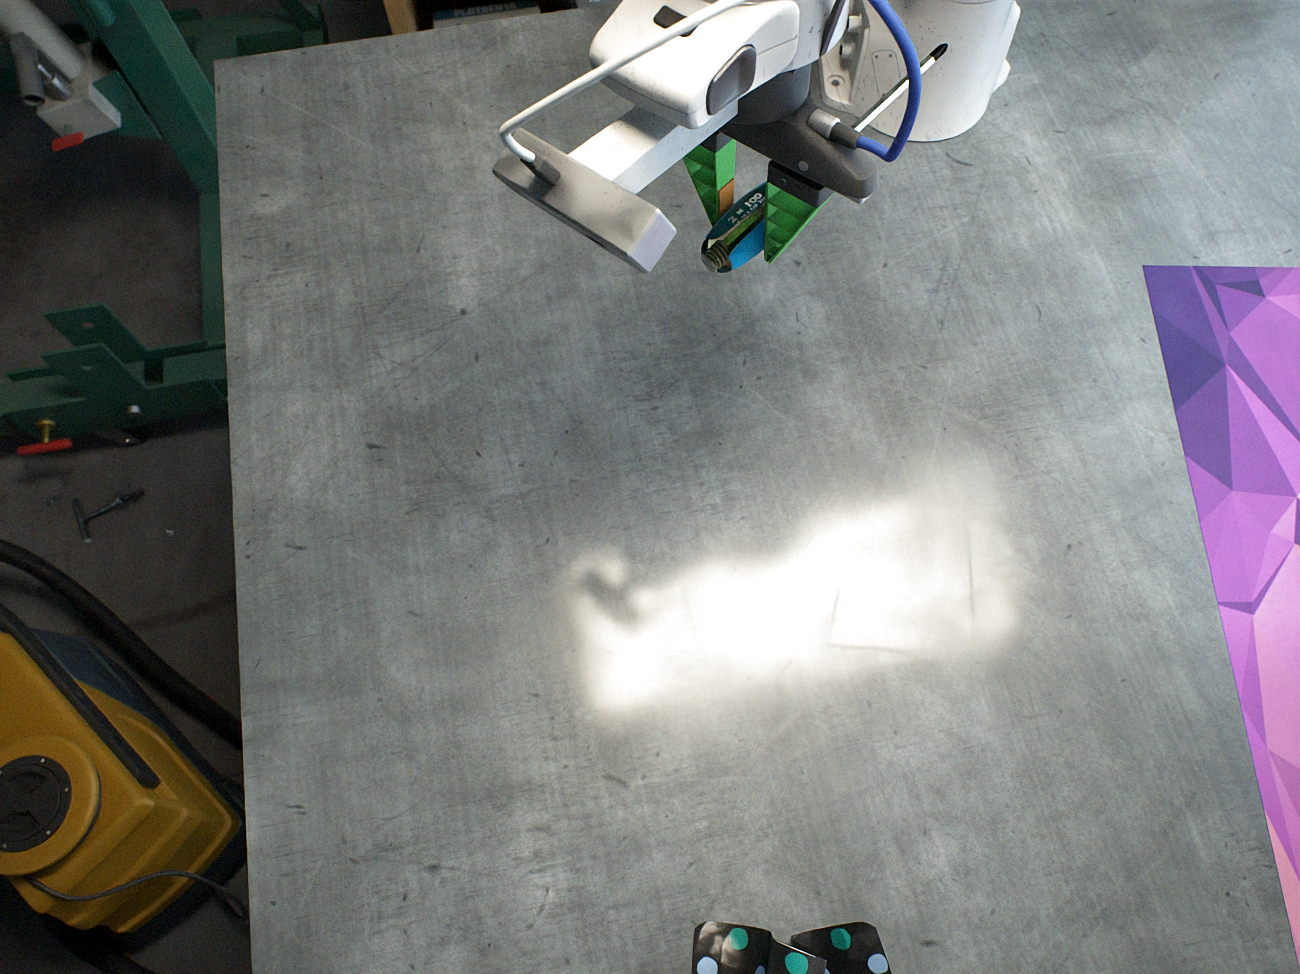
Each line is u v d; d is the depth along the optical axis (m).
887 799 0.672
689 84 0.405
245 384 0.796
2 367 1.761
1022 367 0.806
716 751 0.684
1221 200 0.873
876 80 0.866
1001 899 0.648
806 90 0.482
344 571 0.734
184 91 1.464
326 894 0.647
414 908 0.644
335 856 0.656
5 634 1.236
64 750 1.129
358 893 0.648
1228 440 0.780
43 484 1.672
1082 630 0.719
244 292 0.831
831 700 0.699
